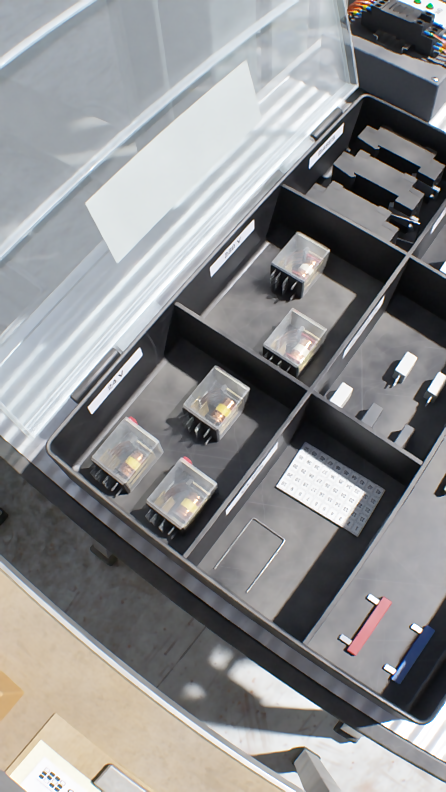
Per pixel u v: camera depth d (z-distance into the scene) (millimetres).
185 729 407
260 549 388
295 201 455
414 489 399
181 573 388
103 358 390
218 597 381
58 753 397
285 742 767
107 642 835
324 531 391
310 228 470
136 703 416
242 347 398
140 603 857
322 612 343
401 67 508
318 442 416
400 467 382
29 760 394
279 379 398
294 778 743
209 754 399
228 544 391
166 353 445
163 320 414
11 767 391
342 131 490
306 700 791
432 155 480
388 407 424
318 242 477
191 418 407
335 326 451
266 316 457
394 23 505
